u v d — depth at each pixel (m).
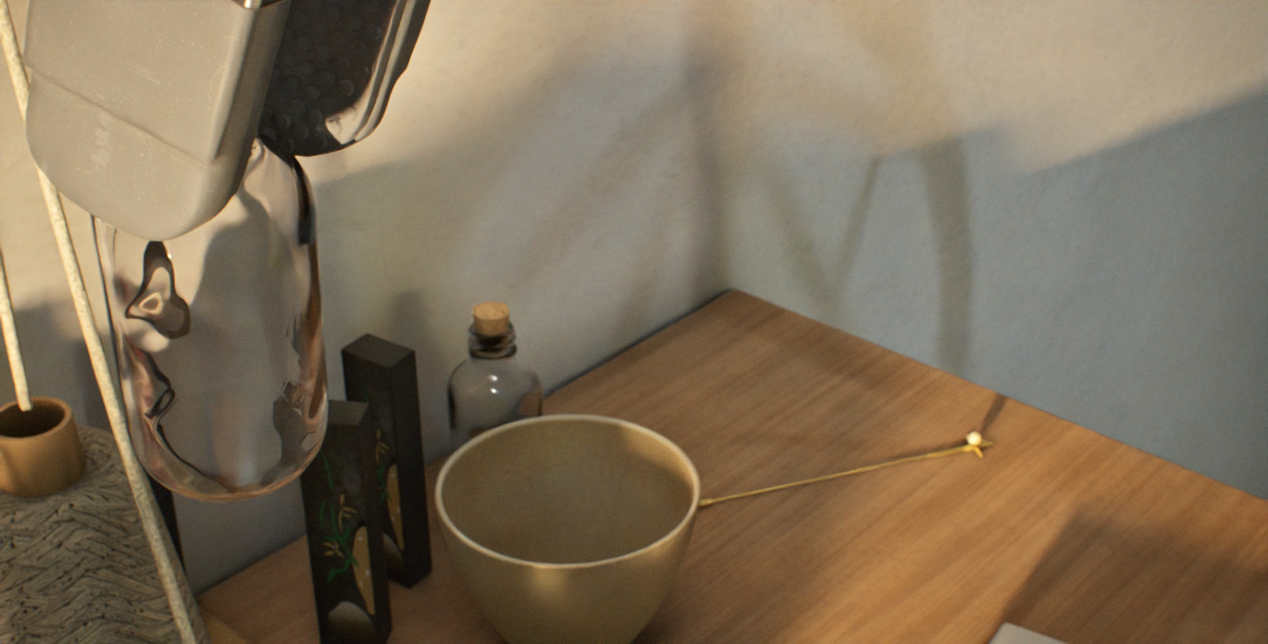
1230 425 1.749
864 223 1.021
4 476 0.503
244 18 0.251
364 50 0.305
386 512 0.686
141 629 0.520
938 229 1.097
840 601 0.692
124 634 0.515
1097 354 1.387
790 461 0.781
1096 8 1.168
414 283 0.741
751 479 0.768
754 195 0.920
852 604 0.691
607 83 0.794
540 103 0.763
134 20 0.259
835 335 0.881
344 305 0.713
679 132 0.850
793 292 0.985
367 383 0.657
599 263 0.836
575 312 0.835
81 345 0.616
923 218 1.076
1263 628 0.674
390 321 0.737
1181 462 1.662
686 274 0.896
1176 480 0.765
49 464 0.502
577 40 0.768
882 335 1.087
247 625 0.680
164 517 0.624
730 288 0.933
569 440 0.688
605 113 0.801
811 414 0.815
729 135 0.883
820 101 0.938
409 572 0.695
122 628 0.514
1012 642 0.645
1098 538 0.728
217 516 0.698
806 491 0.760
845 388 0.836
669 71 0.827
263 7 0.251
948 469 0.774
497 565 0.607
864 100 0.973
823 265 1.001
